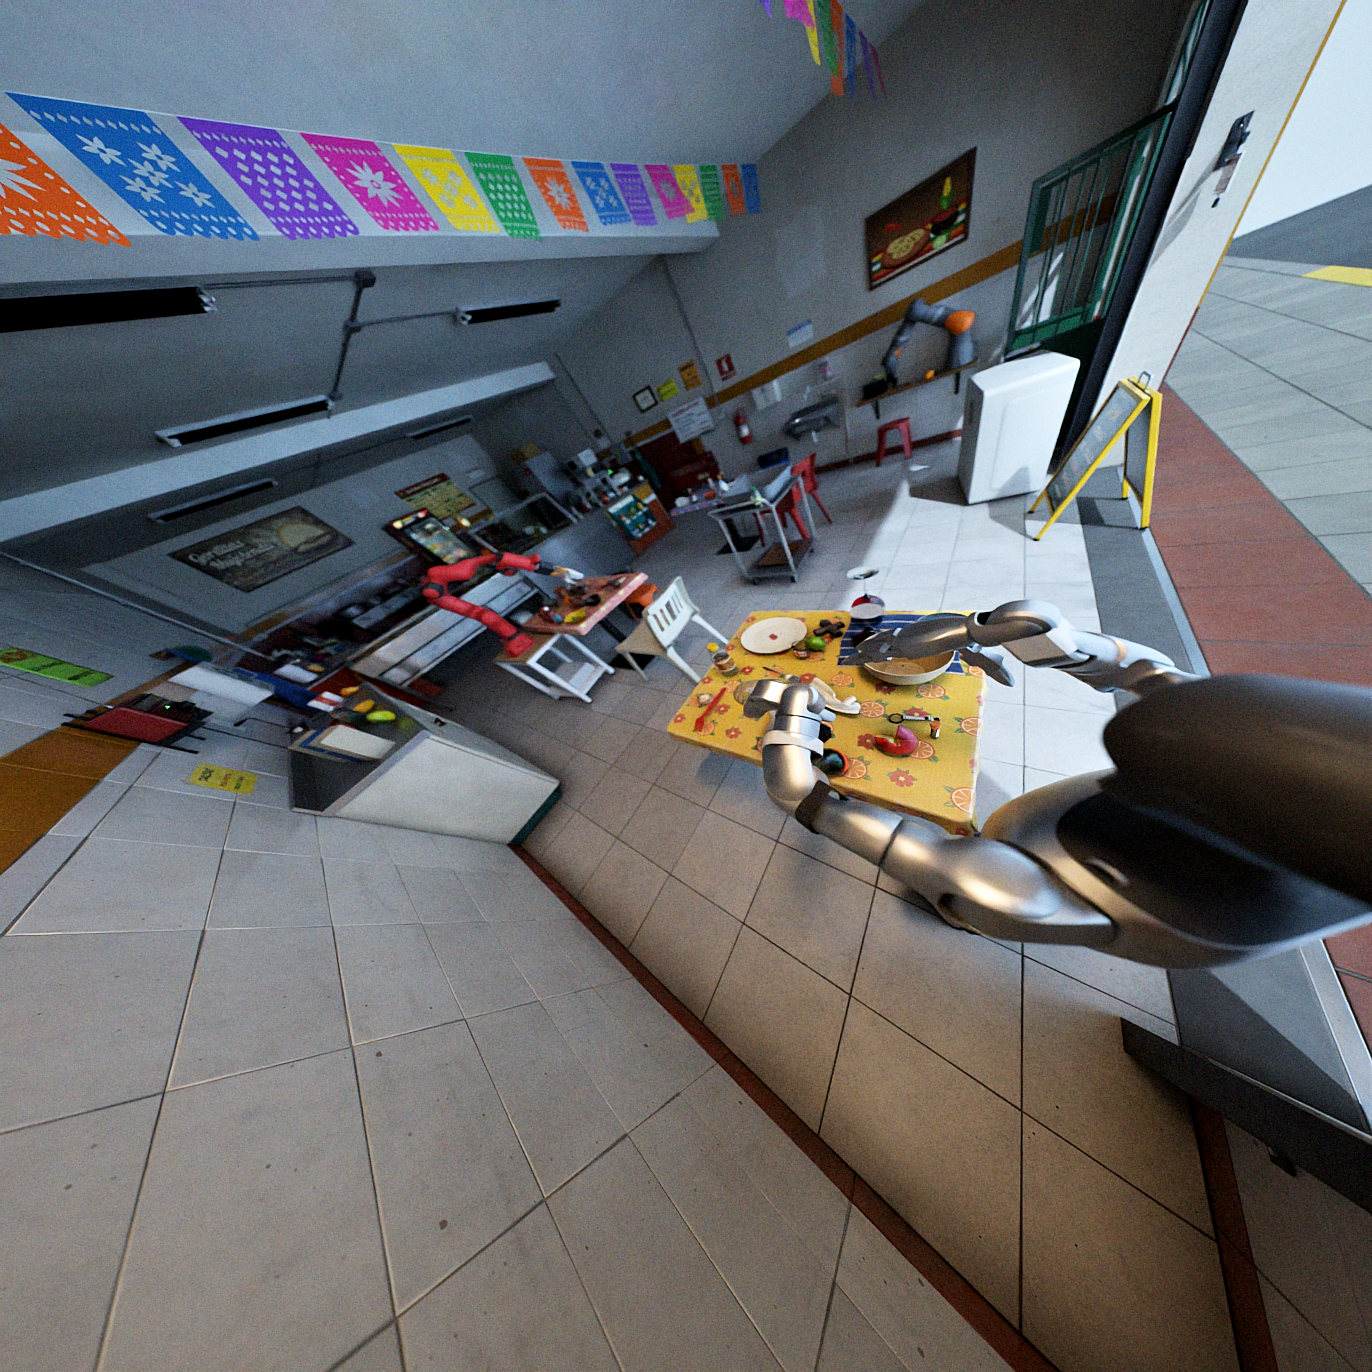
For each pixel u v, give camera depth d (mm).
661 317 3762
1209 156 1326
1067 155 2154
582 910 1303
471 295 2533
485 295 2616
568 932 1100
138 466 2573
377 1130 430
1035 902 238
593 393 4874
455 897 1001
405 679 2956
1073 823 266
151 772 916
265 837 873
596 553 4273
